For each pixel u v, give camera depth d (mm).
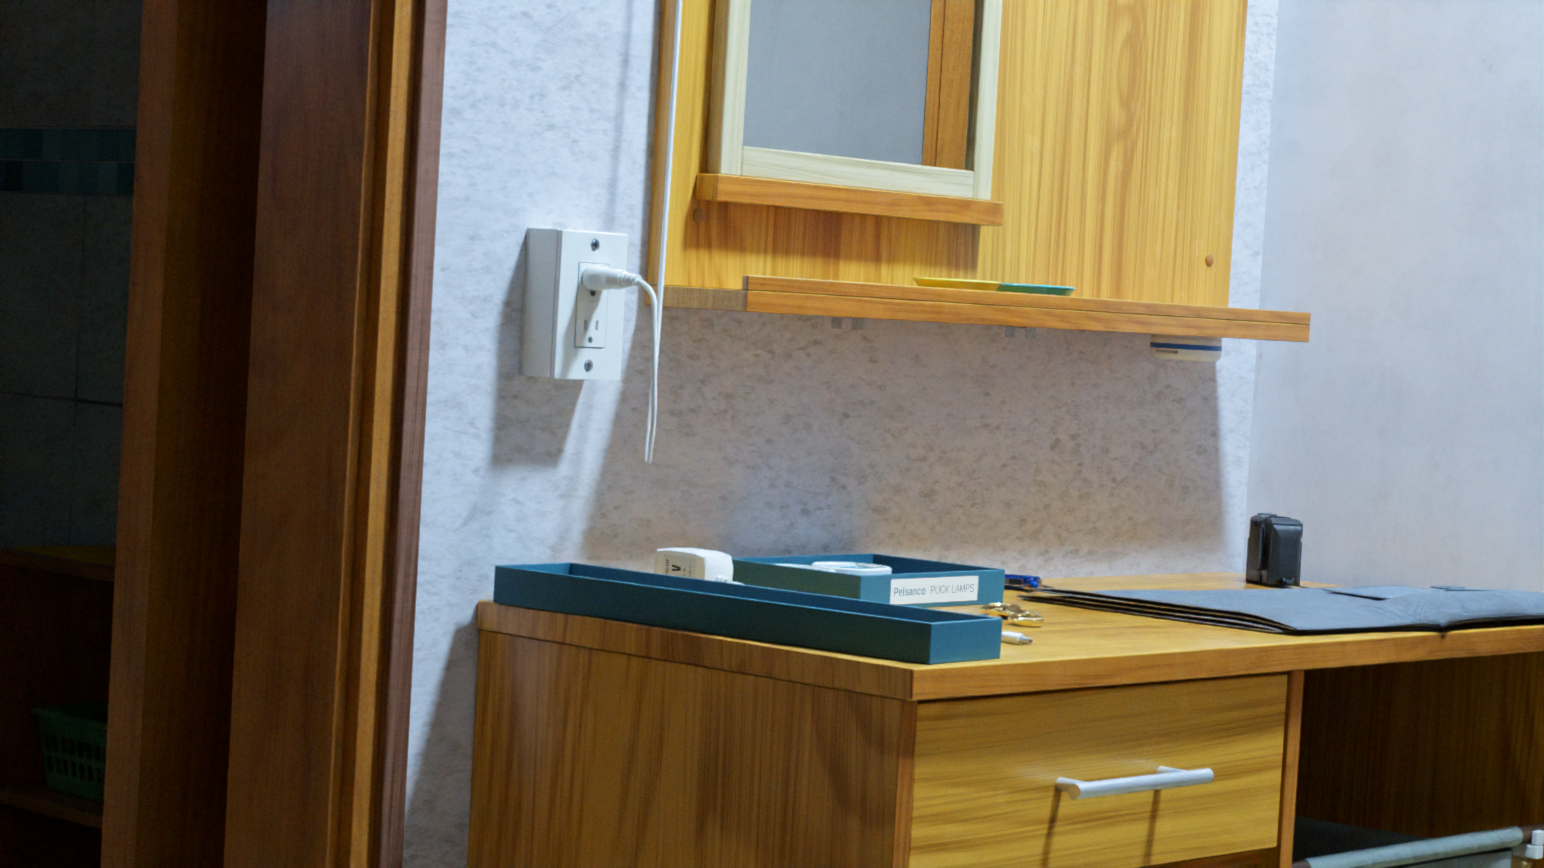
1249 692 2598
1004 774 2371
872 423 2914
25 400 4819
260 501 2572
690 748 2418
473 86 2535
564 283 2565
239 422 2729
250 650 2580
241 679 2587
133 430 2665
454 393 2543
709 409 2757
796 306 2654
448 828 2571
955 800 2331
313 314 2529
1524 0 3142
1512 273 3149
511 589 2543
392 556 2496
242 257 2717
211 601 2716
